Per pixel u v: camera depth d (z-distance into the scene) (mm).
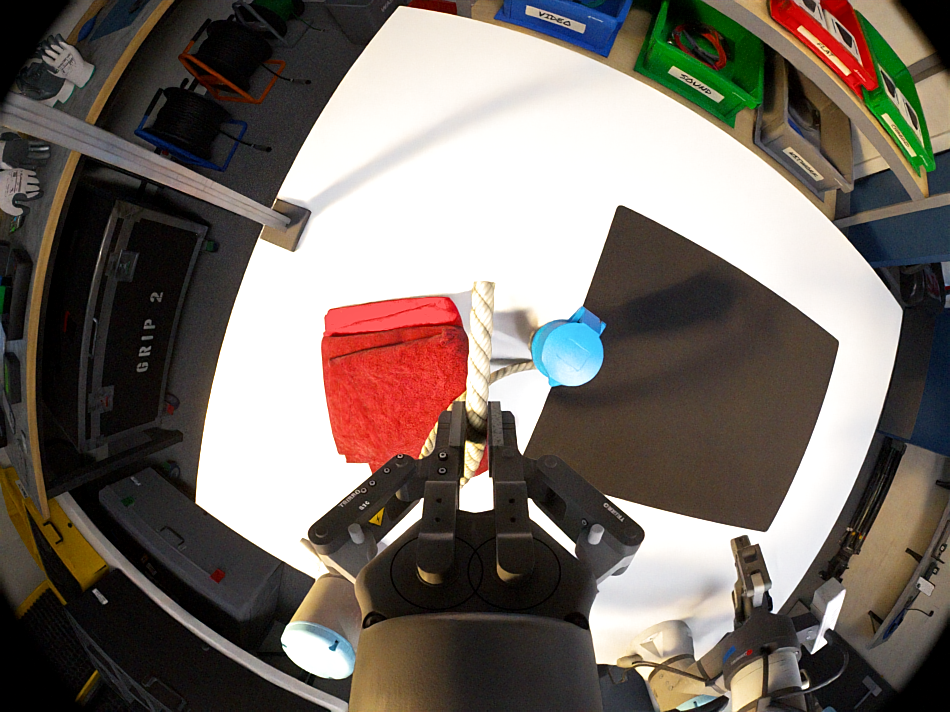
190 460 1339
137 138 970
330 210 459
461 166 455
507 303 467
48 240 403
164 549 861
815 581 1387
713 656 360
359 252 463
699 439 475
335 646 295
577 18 621
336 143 452
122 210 687
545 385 473
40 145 315
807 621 178
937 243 469
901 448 1135
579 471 478
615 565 121
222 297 1287
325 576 402
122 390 915
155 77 860
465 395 405
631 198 456
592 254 462
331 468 483
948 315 851
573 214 458
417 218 460
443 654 69
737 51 691
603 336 466
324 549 120
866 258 840
